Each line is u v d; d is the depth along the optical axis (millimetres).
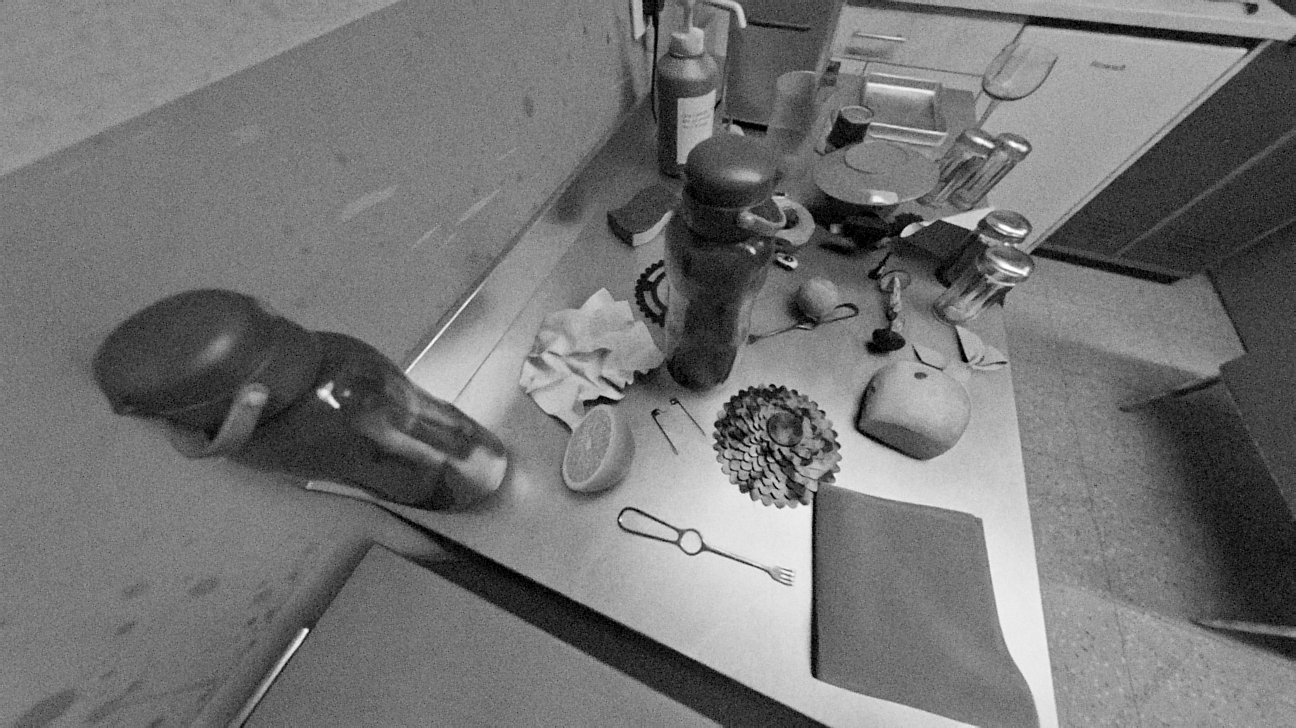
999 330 444
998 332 443
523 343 442
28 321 158
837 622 282
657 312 465
